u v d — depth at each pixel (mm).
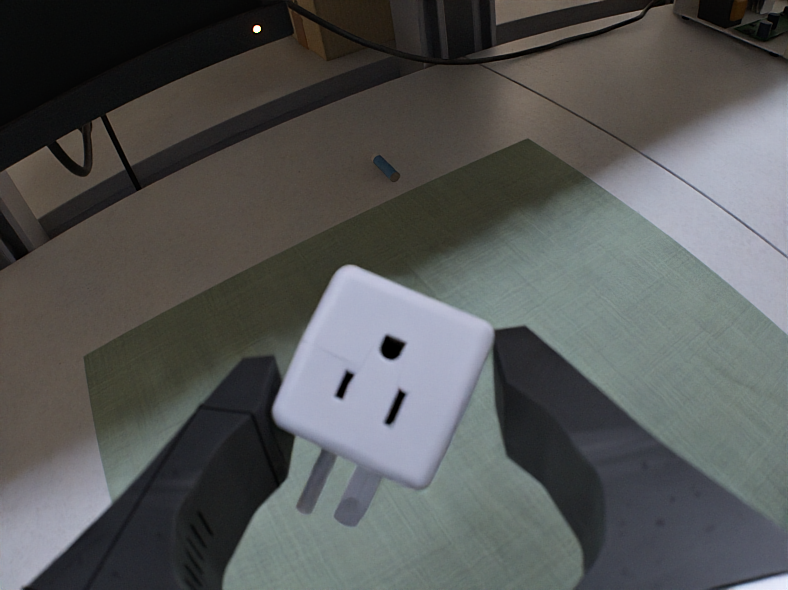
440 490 282
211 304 405
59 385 368
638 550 69
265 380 122
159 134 637
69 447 326
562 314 353
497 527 262
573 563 241
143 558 78
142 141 633
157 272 443
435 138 525
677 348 319
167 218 498
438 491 282
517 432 115
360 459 113
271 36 278
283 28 278
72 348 394
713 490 75
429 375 115
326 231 445
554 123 522
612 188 439
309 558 262
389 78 720
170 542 82
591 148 484
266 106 644
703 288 349
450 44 713
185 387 352
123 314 413
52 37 216
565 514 103
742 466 255
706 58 620
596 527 83
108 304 424
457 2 641
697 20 705
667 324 334
